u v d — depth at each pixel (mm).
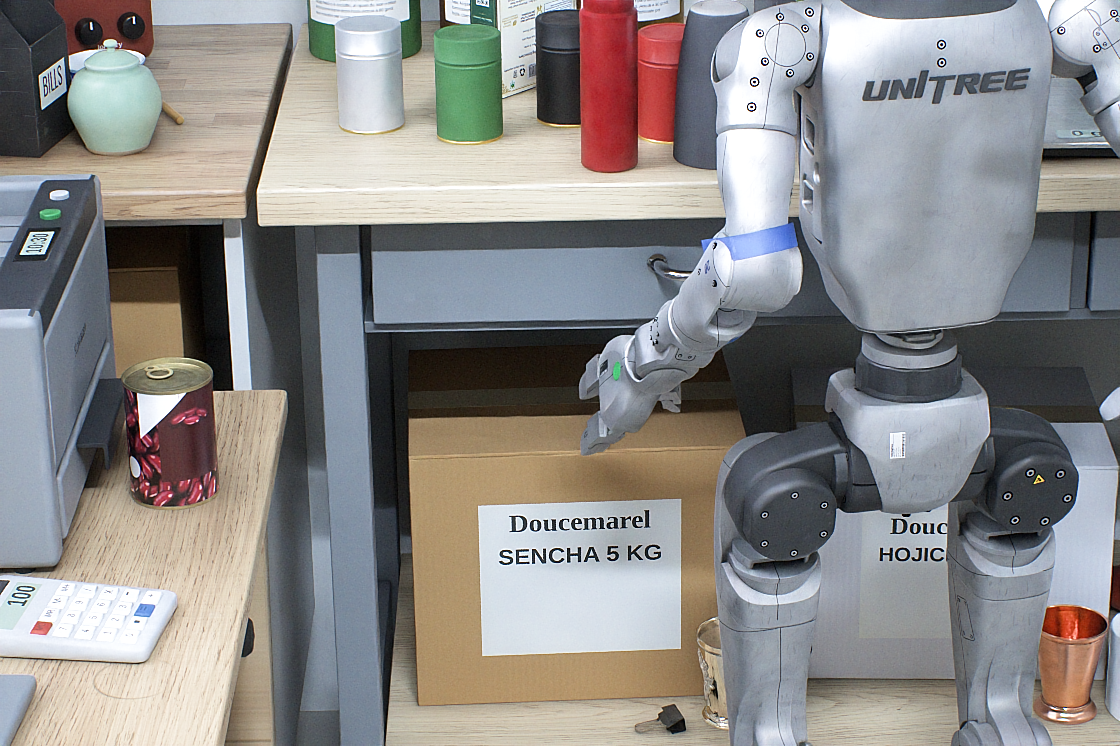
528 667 2999
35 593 2124
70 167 2673
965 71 2318
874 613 3021
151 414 2270
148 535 2258
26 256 2234
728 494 2518
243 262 2673
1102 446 2992
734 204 2300
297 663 3180
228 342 3270
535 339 3314
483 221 2619
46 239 2270
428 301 2709
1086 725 2953
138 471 2300
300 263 3272
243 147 2724
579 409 3004
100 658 2055
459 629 2977
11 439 2144
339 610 2839
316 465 3373
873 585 3008
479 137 2721
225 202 2607
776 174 2296
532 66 2889
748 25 2301
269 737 2599
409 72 2961
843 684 3043
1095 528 2972
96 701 2003
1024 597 2605
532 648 2989
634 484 2921
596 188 2608
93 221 2406
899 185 2347
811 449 2483
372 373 3226
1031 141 2363
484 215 2616
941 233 2376
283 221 2615
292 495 3156
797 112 2425
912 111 2320
